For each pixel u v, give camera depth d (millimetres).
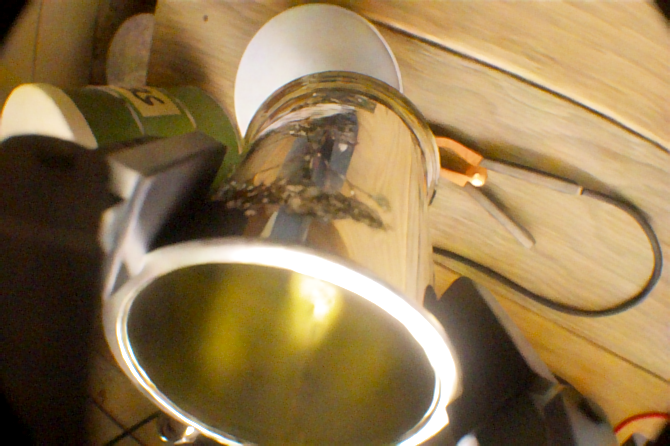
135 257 52
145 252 56
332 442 93
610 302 237
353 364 117
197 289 110
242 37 279
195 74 309
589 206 224
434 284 83
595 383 261
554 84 208
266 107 157
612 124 203
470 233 262
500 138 232
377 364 111
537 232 243
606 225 223
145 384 80
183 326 100
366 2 235
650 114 191
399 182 98
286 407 105
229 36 283
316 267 53
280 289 151
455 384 65
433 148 161
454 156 248
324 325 139
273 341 127
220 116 296
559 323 258
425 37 230
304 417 102
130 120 216
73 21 877
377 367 110
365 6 236
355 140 103
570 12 190
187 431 99
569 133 214
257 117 161
